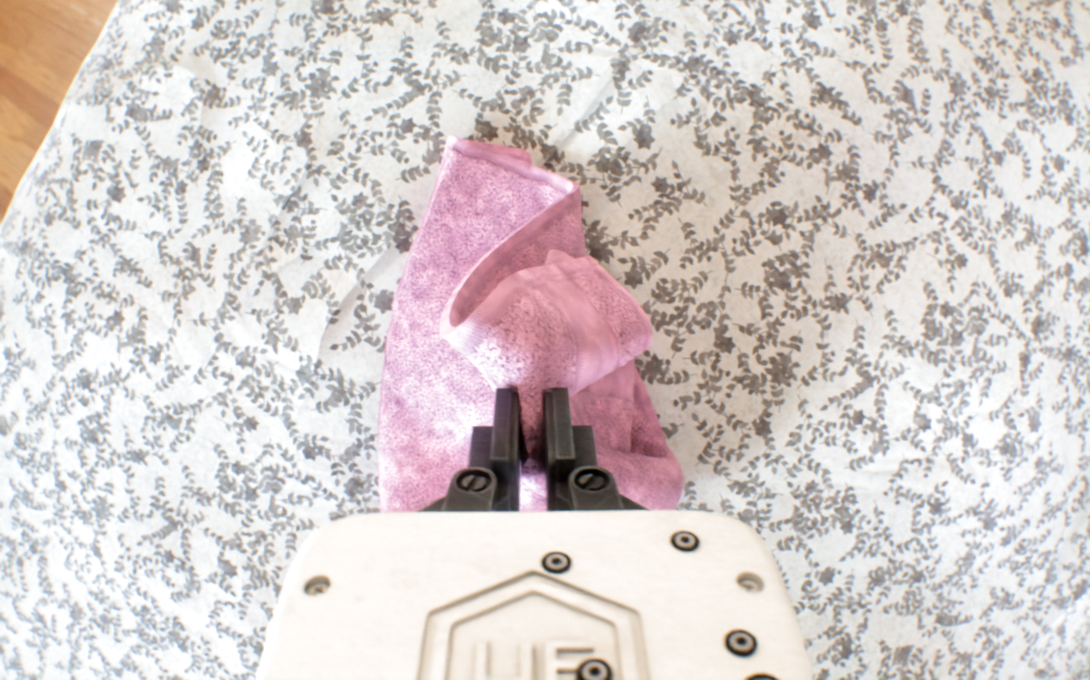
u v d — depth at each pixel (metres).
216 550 0.403
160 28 0.380
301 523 0.403
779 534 0.390
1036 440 0.374
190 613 0.409
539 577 0.121
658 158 0.377
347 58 0.377
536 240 0.328
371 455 0.398
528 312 0.208
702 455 0.389
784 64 0.369
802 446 0.387
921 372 0.375
